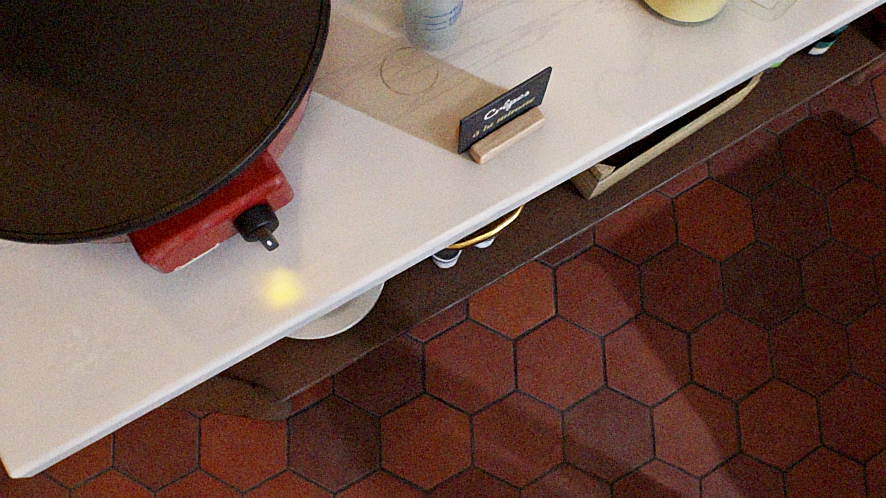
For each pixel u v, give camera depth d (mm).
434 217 551
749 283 1421
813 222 1457
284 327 529
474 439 1336
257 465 1317
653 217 1455
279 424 1338
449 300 1251
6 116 459
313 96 577
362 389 1358
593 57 589
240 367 1216
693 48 593
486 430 1340
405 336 1387
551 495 1308
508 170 561
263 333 526
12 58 471
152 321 527
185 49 473
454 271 1265
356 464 1321
